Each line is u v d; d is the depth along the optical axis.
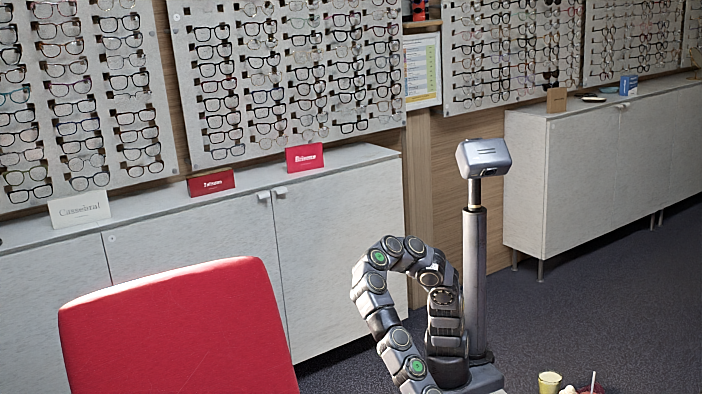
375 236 2.463
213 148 2.176
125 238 1.896
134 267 1.935
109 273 1.914
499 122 3.130
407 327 2.906
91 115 2.027
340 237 2.366
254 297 1.319
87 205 1.862
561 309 2.953
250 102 2.211
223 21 2.081
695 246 3.512
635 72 3.500
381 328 1.006
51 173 1.891
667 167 3.616
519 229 3.237
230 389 1.287
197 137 2.132
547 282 3.234
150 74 1.989
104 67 1.903
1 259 1.706
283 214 2.197
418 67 2.649
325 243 2.333
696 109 3.652
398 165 2.439
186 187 2.173
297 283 2.306
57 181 1.907
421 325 2.914
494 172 1.171
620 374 2.421
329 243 2.344
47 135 1.858
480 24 2.737
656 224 3.875
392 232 2.509
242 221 2.112
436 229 3.064
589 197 3.228
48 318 1.820
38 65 1.795
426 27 2.670
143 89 2.103
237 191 2.080
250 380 1.303
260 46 2.116
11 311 1.754
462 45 2.632
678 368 2.421
